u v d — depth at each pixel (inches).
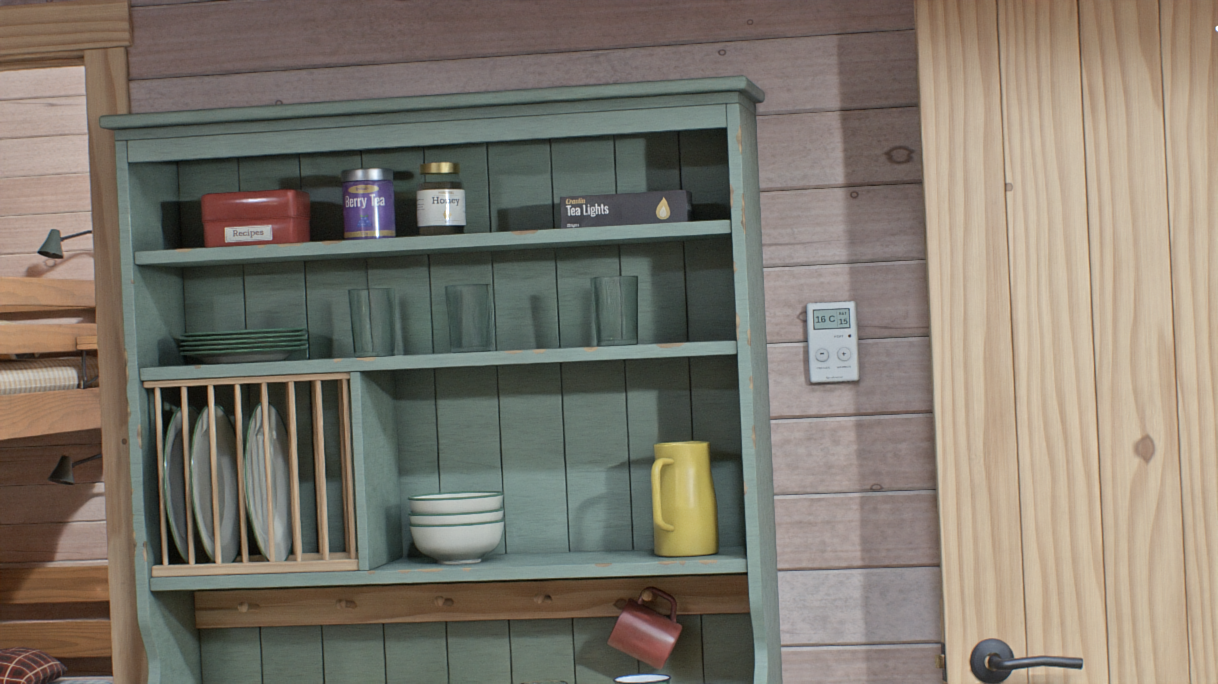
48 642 309.03
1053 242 145.50
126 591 164.30
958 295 145.14
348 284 161.85
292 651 162.69
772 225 157.94
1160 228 145.90
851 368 156.30
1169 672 145.93
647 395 158.81
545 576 150.99
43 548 311.70
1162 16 145.91
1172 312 146.18
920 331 156.54
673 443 155.38
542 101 149.66
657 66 159.00
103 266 164.33
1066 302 145.55
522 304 160.03
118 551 164.36
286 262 162.48
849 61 157.07
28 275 311.64
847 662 157.47
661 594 156.52
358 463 152.92
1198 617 146.04
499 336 160.29
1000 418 145.30
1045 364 145.47
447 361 151.81
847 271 157.22
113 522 164.40
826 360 156.55
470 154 160.48
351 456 153.70
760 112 158.05
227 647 163.39
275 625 162.25
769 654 151.08
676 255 158.42
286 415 162.59
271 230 156.11
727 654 158.18
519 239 151.03
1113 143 145.72
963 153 145.16
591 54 159.67
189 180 163.48
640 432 158.90
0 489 312.52
